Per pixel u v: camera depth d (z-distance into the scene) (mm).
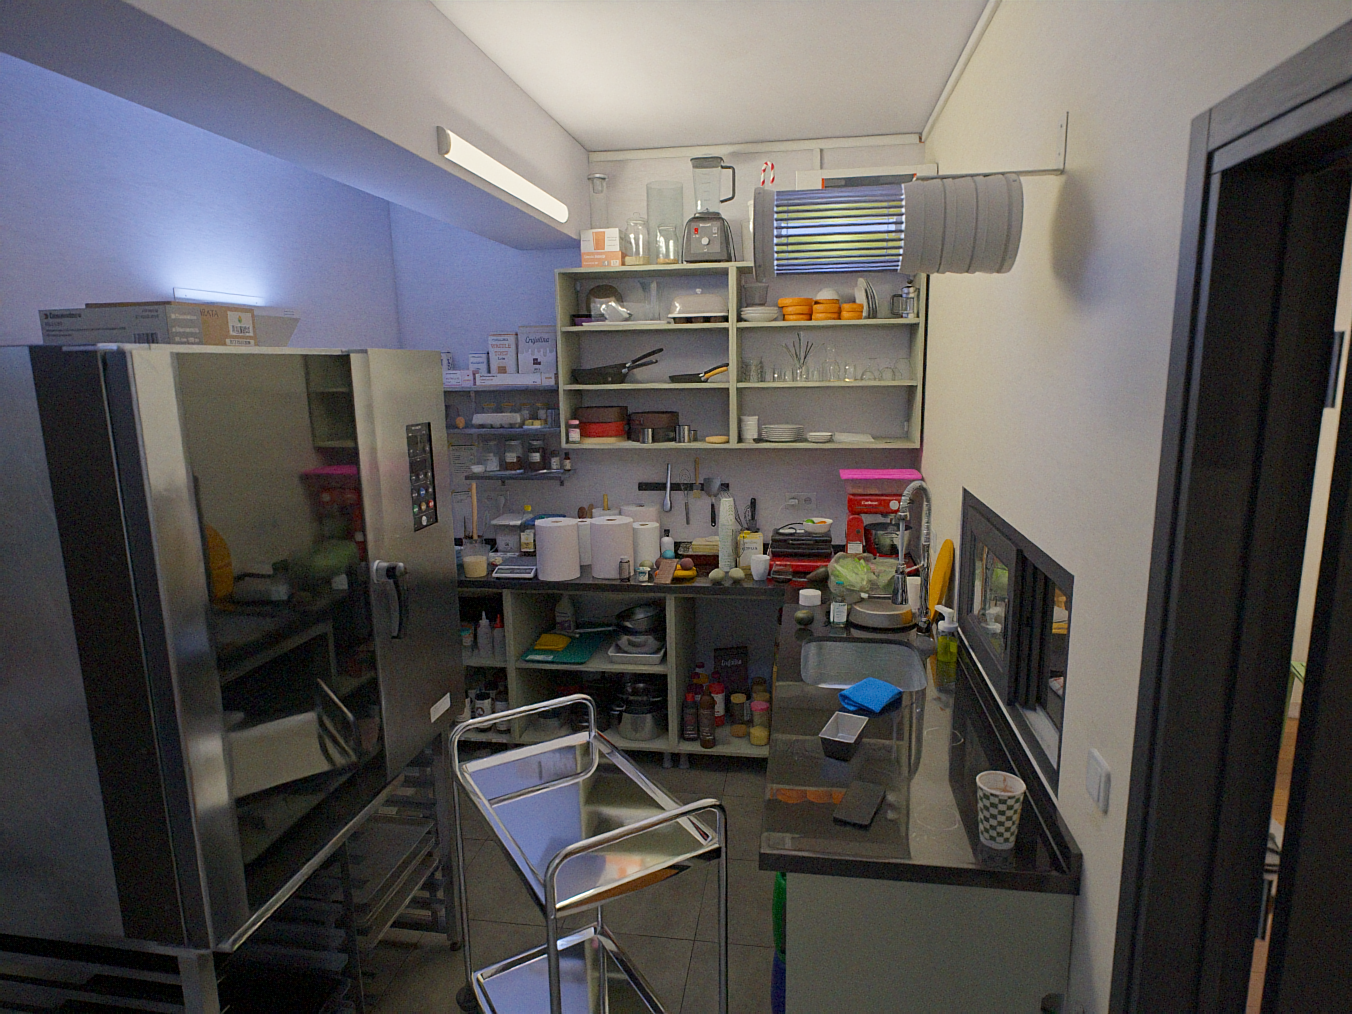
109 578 1344
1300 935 1129
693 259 3592
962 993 1591
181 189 2716
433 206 2874
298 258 3343
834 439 3786
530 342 3983
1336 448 1038
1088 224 1496
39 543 1358
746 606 4158
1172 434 1123
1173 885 1193
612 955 2299
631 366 3770
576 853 1544
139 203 2547
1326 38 797
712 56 2683
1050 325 1724
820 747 2008
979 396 2426
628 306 3965
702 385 3665
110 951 1679
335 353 1880
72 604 1367
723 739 3751
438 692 2294
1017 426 1984
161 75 1559
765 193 1711
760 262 1722
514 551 4046
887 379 3842
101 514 1323
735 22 2417
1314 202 1004
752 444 3677
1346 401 1020
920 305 3465
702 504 4102
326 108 1774
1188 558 1105
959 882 1531
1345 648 1050
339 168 2306
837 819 1683
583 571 3759
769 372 3920
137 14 1292
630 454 4111
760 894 2836
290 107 1763
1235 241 1025
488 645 3965
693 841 1777
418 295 4126
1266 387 1051
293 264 3311
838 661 2832
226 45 1462
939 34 2533
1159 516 1161
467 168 2477
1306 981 1140
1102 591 1405
